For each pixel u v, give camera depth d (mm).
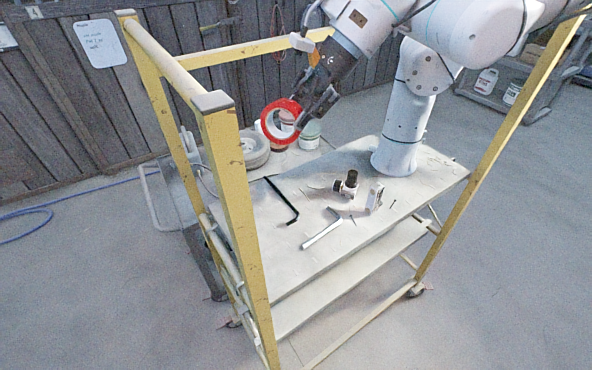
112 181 2329
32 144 2006
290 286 662
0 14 1532
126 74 2018
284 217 815
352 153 1040
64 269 1743
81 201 2163
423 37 475
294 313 968
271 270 692
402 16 467
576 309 1572
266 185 913
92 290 1645
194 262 1781
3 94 1771
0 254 1820
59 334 1470
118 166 2370
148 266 1760
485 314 1551
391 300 1391
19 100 1829
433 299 1611
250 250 405
